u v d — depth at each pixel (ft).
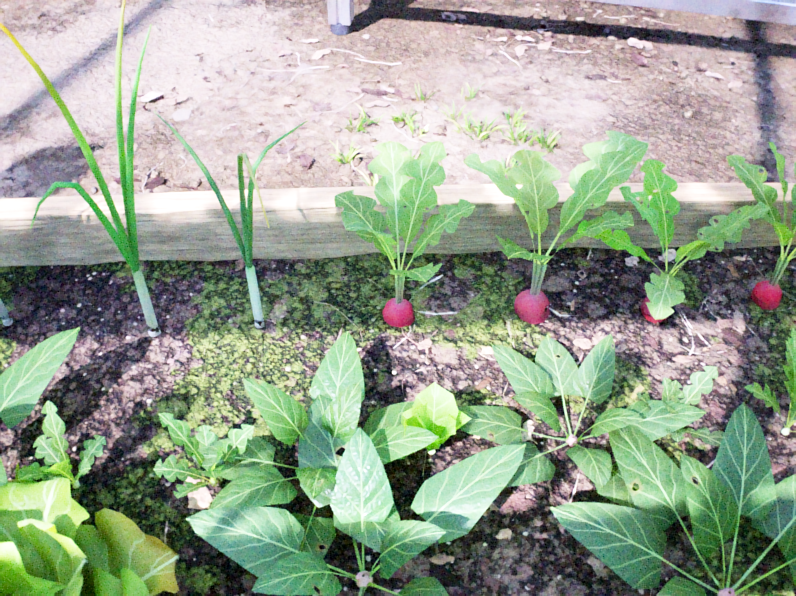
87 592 1.366
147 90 3.921
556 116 3.845
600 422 1.642
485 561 1.532
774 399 1.700
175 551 1.529
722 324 2.051
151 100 3.873
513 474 1.487
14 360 1.885
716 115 3.925
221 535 1.369
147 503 1.611
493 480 1.483
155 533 1.556
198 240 2.117
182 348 1.929
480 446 1.739
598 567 1.533
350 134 3.647
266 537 1.404
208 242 2.125
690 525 1.592
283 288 2.105
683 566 1.536
